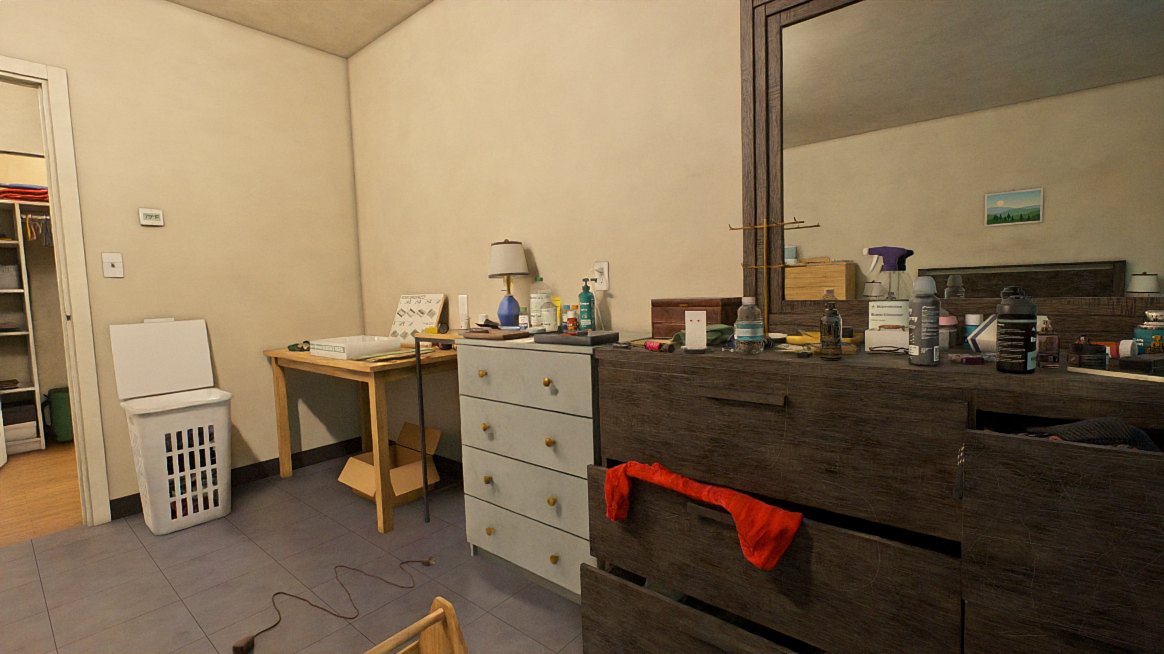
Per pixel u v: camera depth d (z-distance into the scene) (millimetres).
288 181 3005
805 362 1092
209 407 2357
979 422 1046
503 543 1832
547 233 2243
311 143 3100
